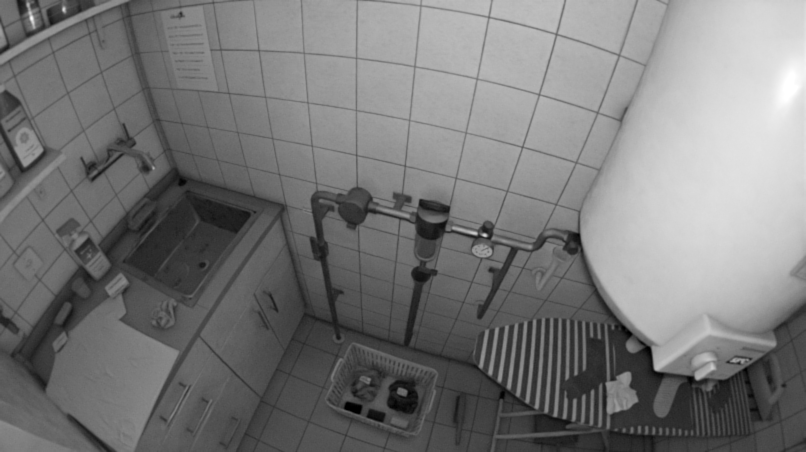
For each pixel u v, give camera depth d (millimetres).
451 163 911
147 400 676
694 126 304
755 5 174
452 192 980
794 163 192
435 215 924
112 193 992
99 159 896
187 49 855
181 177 1328
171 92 1000
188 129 1109
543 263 1068
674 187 351
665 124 354
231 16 752
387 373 1662
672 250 369
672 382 803
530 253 1055
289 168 1102
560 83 667
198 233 1332
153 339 806
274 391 1557
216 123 1049
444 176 948
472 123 809
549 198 890
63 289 804
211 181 1287
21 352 608
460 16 634
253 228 1152
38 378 631
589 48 589
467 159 887
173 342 816
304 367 1673
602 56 590
